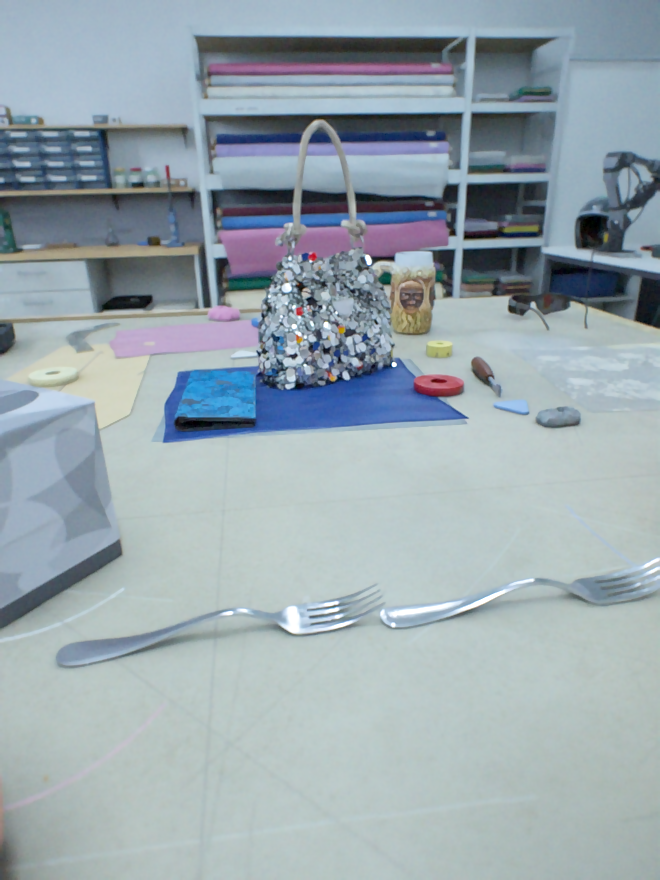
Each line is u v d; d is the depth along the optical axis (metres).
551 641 0.361
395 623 0.375
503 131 4.032
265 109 3.318
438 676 0.337
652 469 0.578
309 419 0.727
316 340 0.829
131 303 3.702
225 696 0.327
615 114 3.154
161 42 3.589
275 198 4.008
